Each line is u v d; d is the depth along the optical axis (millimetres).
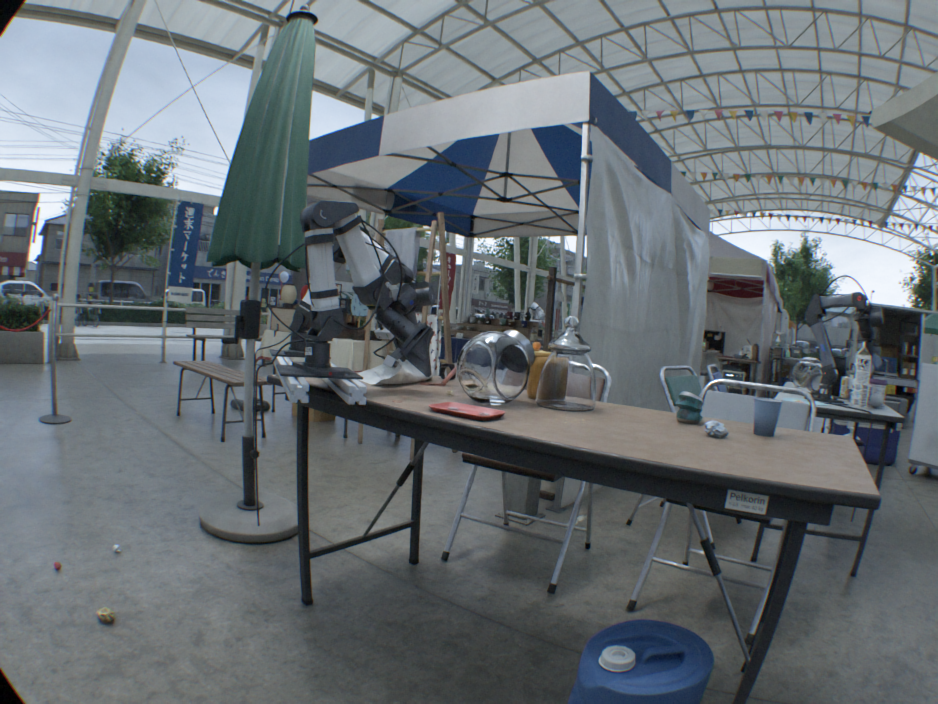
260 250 1738
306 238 1211
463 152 5098
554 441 905
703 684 694
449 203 6179
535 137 4883
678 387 2317
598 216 2589
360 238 1271
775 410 1029
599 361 2719
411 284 1568
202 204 6945
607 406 1387
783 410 1556
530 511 2402
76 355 5820
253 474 1959
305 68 1845
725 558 1739
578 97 2470
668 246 3605
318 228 1184
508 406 1265
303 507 1404
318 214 1168
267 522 1844
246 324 1884
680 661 780
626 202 2816
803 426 1485
